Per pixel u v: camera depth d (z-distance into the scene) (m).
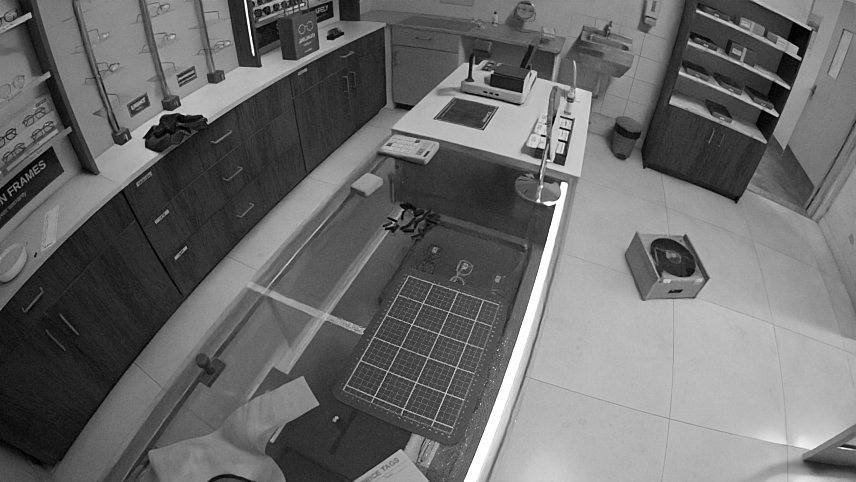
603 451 1.308
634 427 1.368
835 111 2.058
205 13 1.625
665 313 1.783
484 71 1.425
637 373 1.551
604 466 1.262
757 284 1.907
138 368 1.485
